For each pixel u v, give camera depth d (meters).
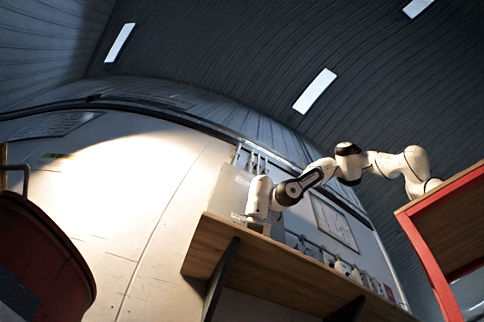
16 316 0.139
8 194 0.107
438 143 3.206
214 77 2.531
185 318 0.734
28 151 0.495
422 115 2.708
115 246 0.696
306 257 0.750
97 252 0.645
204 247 0.691
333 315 1.053
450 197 0.346
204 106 2.031
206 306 0.726
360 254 1.829
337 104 3.039
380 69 1.980
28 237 0.152
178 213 0.936
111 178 0.809
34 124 0.501
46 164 0.588
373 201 5.125
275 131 2.816
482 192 0.320
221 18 1.009
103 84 1.349
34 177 0.531
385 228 5.891
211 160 1.332
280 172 1.847
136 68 1.815
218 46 1.816
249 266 0.777
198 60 2.083
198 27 1.170
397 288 2.043
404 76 1.916
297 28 1.367
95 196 0.723
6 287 0.124
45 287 0.187
